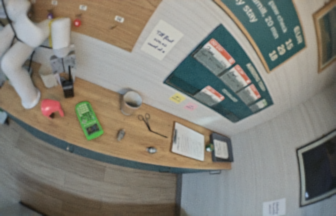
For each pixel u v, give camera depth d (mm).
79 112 467
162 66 490
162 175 1525
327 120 265
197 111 784
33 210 400
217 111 740
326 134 255
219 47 359
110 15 270
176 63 471
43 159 767
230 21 274
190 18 295
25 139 677
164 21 312
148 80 569
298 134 513
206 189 1141
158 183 1440
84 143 449
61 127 406
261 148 799
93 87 576
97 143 485
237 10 222
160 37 368
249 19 233
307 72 300
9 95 231
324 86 282
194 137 854
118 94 653
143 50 420
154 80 568
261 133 844
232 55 381
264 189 619
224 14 258
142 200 1222
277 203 452
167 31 345
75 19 239
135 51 426
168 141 716
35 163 681
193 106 734
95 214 849
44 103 296
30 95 292
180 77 522
